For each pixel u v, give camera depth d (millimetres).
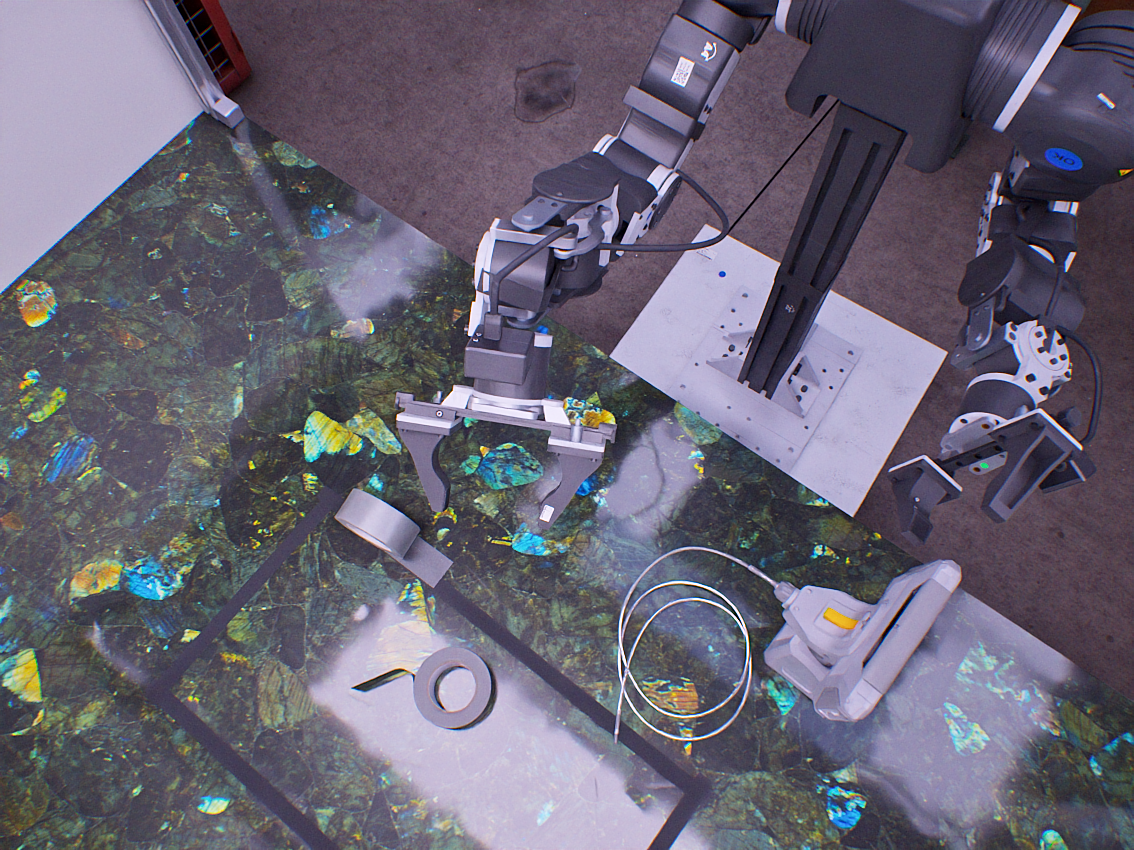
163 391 1108
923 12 626
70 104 1096
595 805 913
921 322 1903
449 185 2080
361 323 1135
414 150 2122
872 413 1323
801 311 1099
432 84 2196
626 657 967
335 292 1154
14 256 1155
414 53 2236
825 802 906
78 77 1084
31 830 922
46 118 1081
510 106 2162
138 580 1018
